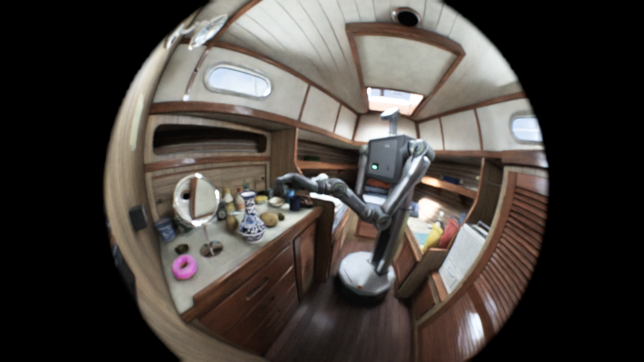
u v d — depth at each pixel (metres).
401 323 0.545
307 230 0.725
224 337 0.125
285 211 0.775
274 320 0.426
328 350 0.397
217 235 0.404
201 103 0.299
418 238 0.999
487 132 0.300
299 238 0.639
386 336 0.460
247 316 0.261
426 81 0.427
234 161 0.665
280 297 0.492
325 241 0.964
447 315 0.238
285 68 0.546
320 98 0.910
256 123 0.697
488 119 0.247
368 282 0.860
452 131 0.671
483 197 0.436
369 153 0.860
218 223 0.492
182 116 0.258
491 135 0.270
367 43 0.299
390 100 1.070
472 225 0.466
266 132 0.880
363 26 0.197
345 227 1.662
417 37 0.144
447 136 0.751
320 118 1.010
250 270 0.302
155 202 0.203
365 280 0.885
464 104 0.412
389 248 0.872
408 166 0.527
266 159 0.945
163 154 0.337
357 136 1.478
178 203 0.196
